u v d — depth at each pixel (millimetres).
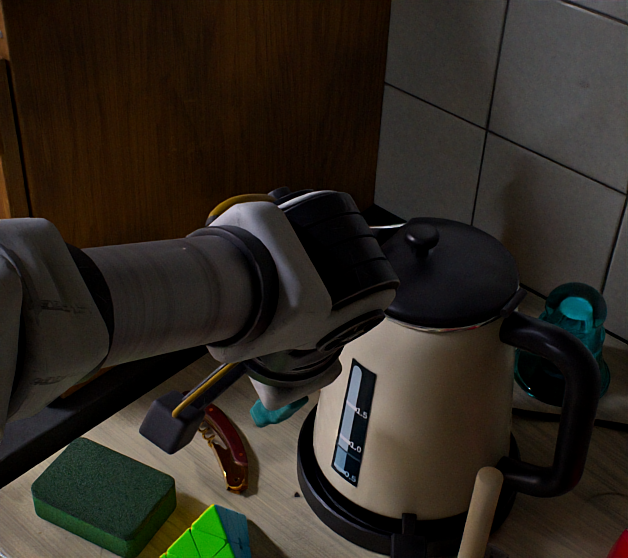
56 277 363
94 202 864
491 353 752
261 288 455
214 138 938
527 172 1024
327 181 1102
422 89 1066
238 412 946
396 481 803
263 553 834
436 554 832
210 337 446
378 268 512
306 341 514
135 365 986
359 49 1037
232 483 870
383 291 513
